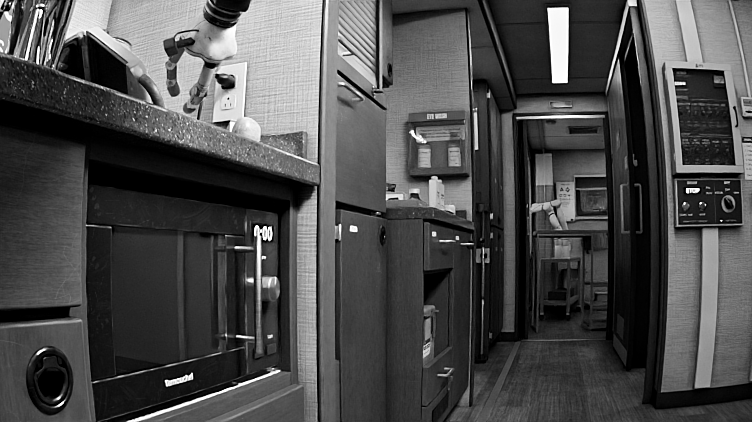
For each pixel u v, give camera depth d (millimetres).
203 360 748
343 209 1605
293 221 1005
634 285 3293
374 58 1942
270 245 951
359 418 1633
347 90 1588
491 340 4048
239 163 754
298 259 1018
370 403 1733
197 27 788
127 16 1201
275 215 971
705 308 2274
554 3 3039
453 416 2575
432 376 1938
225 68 1084
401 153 2936
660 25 2443
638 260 3401
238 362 837
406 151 2928
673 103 2318
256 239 829
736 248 2274
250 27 1084
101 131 520
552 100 4933
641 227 3358
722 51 2328
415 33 2952
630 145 3350
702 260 2299
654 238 2524
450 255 2263
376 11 1966
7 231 401
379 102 1874
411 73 2945
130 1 1203
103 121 497
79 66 793
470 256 2778
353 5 1735
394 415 1889
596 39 3542
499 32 3578
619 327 3776
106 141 557
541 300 6400
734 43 2303
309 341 1003
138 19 1187
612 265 4674
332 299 1043
